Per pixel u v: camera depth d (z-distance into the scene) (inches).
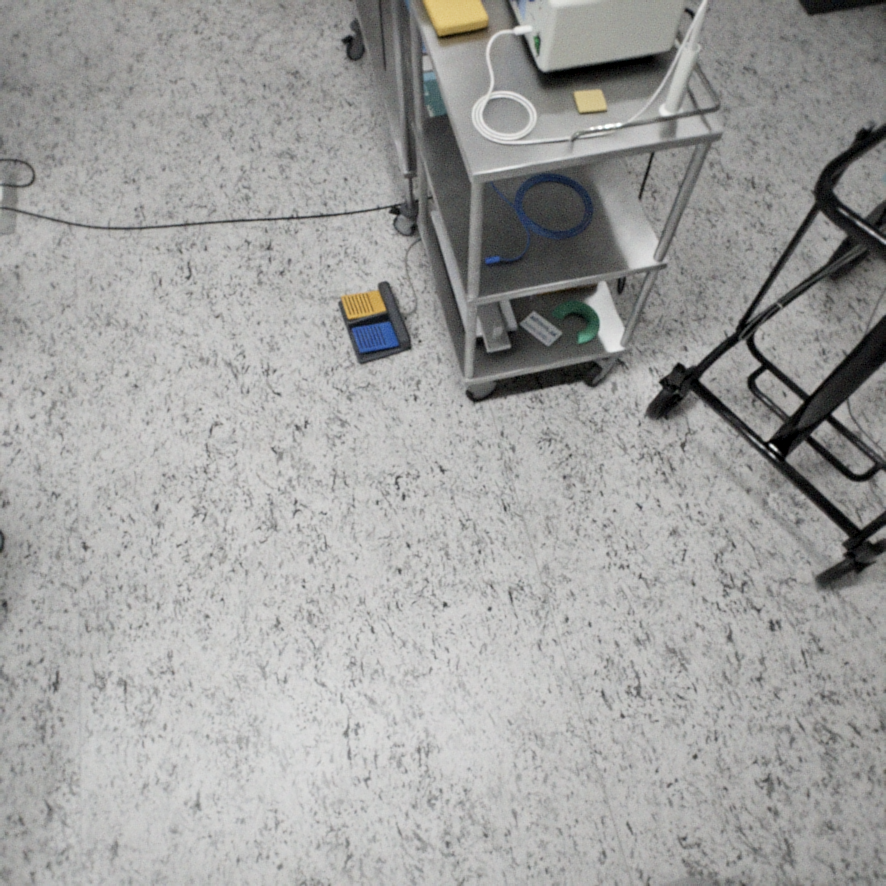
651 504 71.42
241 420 75.72
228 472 73.09
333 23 104.41
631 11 46.67
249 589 67.78
